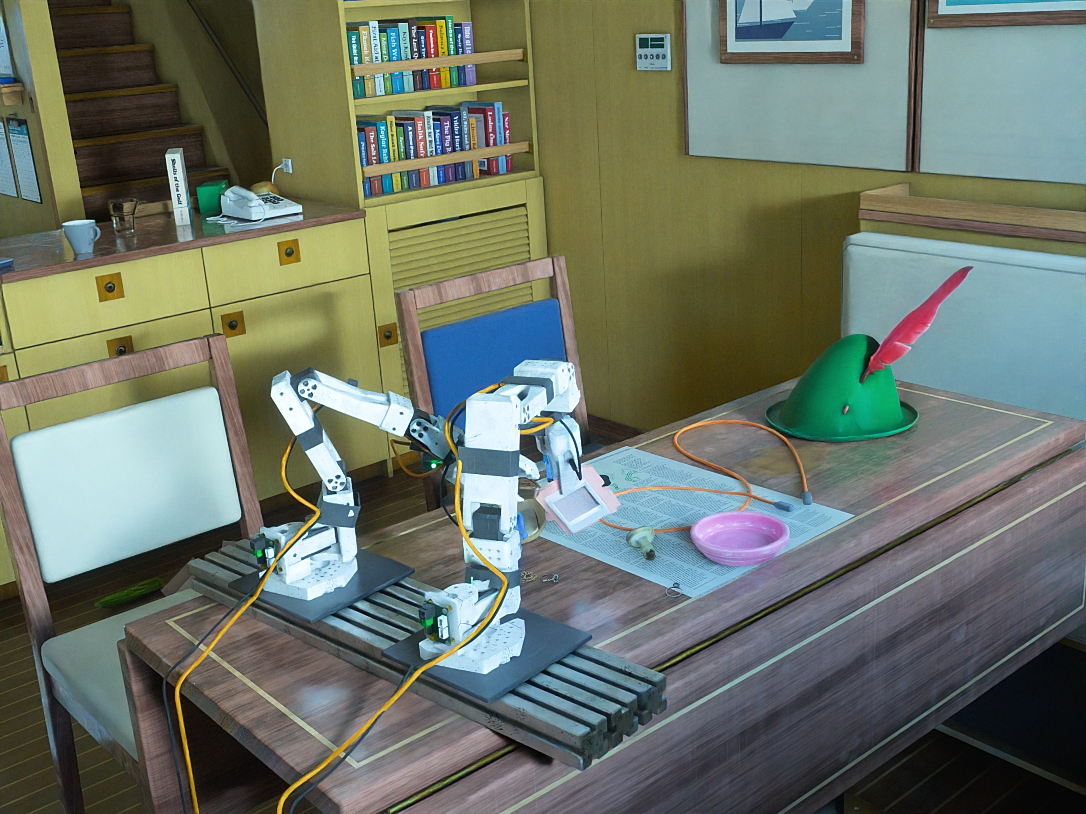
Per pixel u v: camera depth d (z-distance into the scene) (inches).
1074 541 76.87
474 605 50.08
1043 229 103.42
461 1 162.33
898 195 113.55
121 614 84.74
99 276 126.61
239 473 90.74
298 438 55.75
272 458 144.04
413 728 49.53
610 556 63.38
